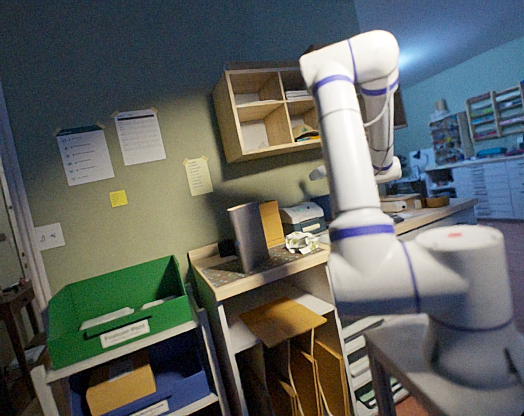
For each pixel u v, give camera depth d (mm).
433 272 547
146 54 1501
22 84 1288
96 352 1006
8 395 1876
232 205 1658
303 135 1576
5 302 2024
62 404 1957
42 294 1291
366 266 596
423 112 5086
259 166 1729
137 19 1487
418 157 4970
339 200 681
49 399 911
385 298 575
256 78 1495
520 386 496
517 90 3744
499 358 514
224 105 1464
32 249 1278
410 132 5420
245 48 1716
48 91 1328
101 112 1413
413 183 5610
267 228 1474
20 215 1267
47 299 1293
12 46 1274
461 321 539
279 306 1289
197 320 1127
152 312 1061
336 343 1255
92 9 1406
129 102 1464
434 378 577
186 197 1561
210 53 1633
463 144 4345
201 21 1618
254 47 1738
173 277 1483
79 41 1382
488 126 4182
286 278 1613
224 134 1570
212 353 1121
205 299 1324
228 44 1676
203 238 1590
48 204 1318
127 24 1468
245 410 1051
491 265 512
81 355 988
